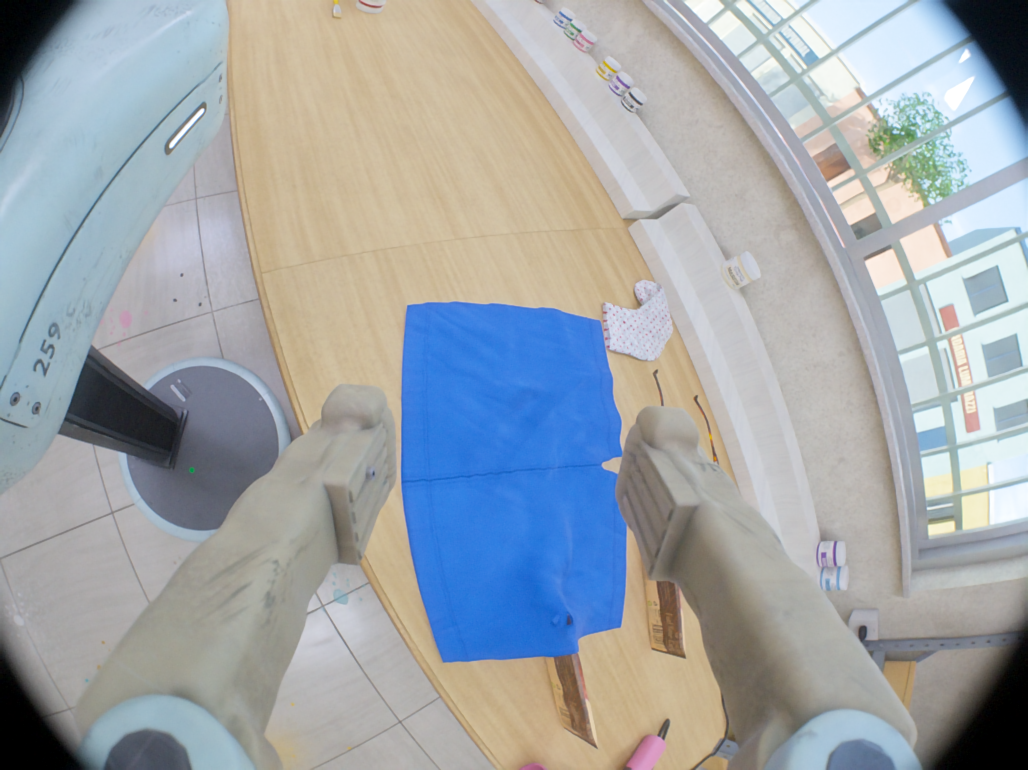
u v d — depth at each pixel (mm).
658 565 70
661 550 69
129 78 62
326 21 445
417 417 363
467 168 501
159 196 109
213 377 698
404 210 424
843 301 522
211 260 913
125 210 88
